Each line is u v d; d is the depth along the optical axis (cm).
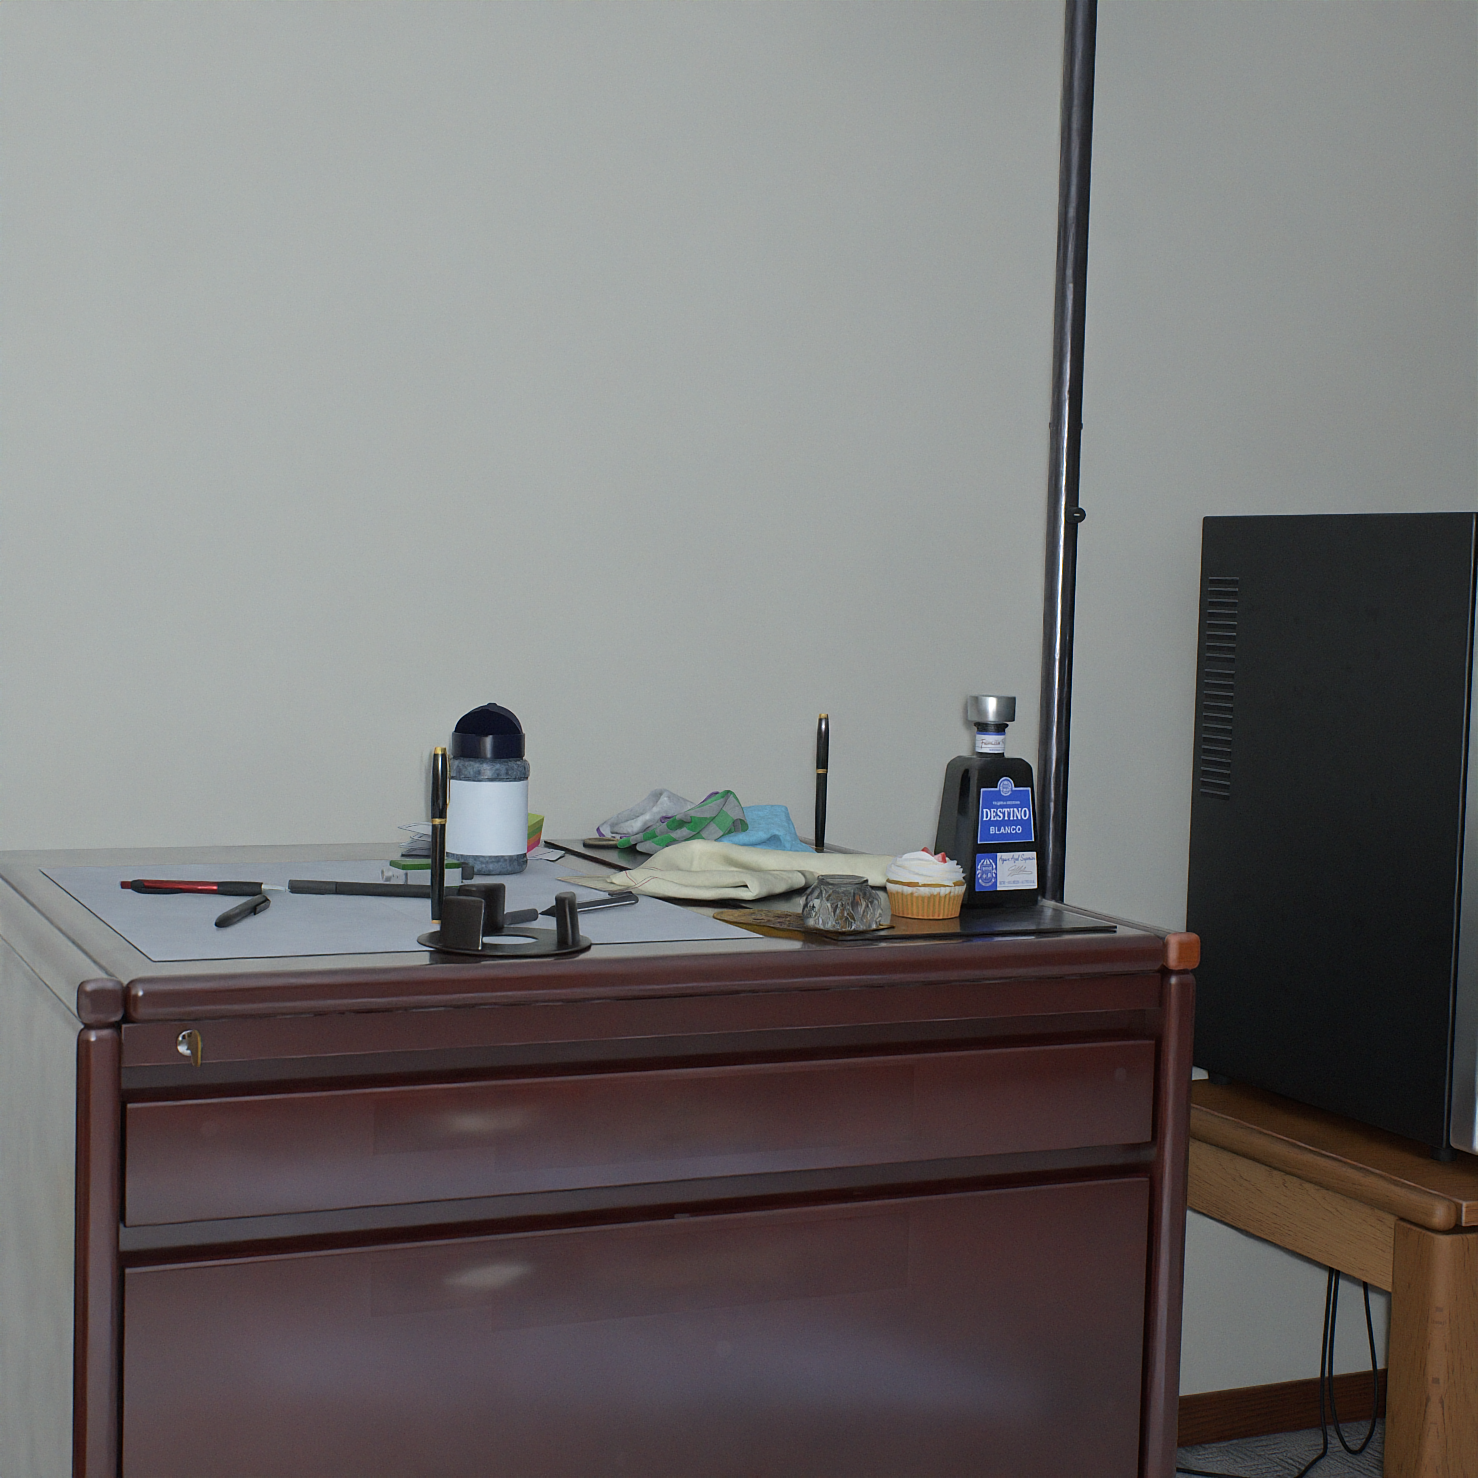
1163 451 284.5
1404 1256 232.5
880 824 272.7
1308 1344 302.8
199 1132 165.8
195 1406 167.1
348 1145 170.2
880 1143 187.6
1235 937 273.2
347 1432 171.7
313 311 242.3
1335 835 257.1
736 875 206.7
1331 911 257.7
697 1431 183.0
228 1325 167.6
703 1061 183.4
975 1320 192.3
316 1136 169.2
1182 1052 197.1
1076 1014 196.7
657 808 247.5
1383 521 250.0
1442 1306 228.7
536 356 252.2
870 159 266.2
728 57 258.5
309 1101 168.8
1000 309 274.2
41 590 233.5
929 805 275.1
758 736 265.8
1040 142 274.8
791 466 265.0
